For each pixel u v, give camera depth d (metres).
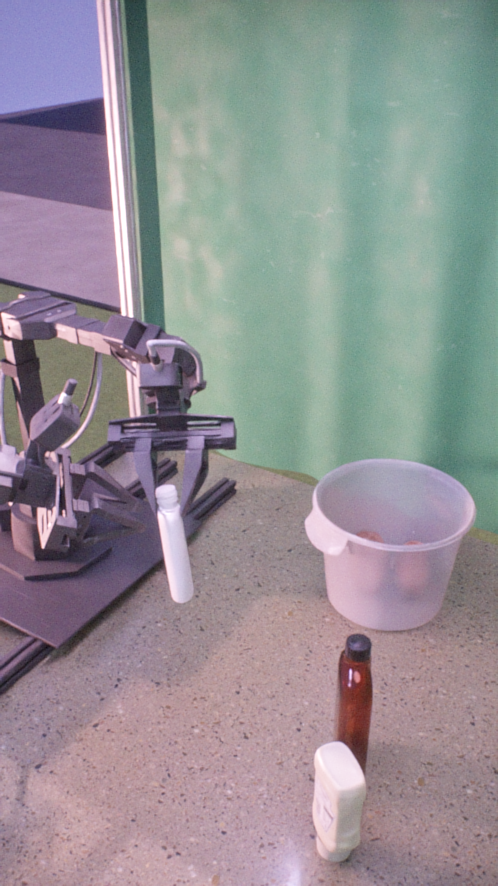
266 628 1.325
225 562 1.473
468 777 1.081
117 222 1.632
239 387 1.691
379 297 1.462
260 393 1.679
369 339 1.507
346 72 1.311
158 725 1.155
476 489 1.527
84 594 1.342
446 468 1.523
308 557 1.485
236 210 1.520
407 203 1.354
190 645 1.292
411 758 1.107
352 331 1.510
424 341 1.427
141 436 0.977
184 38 1.436
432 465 1.524
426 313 1.403
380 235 1.411
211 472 1.736
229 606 1.371
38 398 1.332
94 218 7.101
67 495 0.882
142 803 1.047
